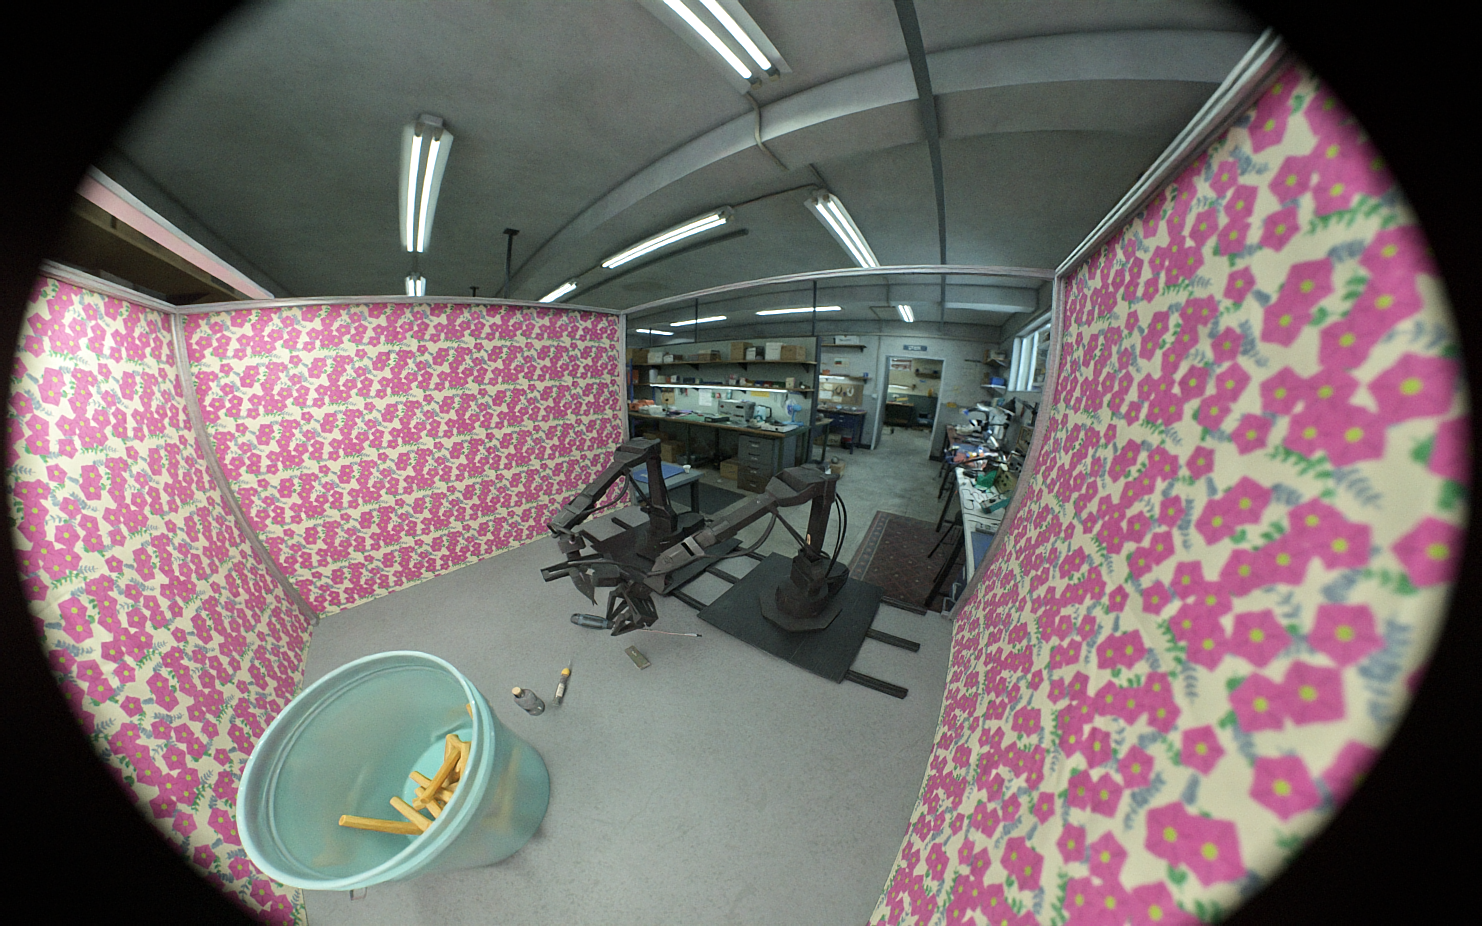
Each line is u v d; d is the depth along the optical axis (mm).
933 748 290
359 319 387
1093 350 261
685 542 509
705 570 876
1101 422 242
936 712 367
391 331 463
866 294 2876
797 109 545
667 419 3649
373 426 484
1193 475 99
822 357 5392
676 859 142
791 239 1894
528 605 641
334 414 395
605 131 679
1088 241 203
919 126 474
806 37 275
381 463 515
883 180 999
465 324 619
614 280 2769
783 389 3053
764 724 388
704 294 788
